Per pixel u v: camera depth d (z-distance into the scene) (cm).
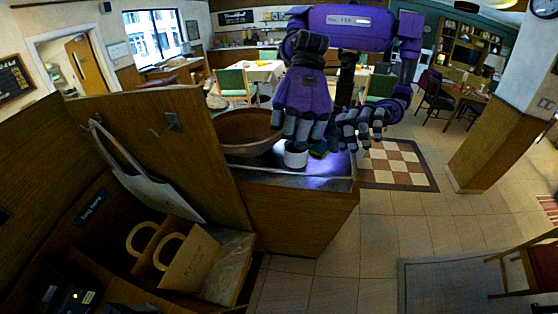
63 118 42.9
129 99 34.9
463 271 86.9
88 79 235.9
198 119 35.9
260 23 442.3
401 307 77.6
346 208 55.2
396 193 161.2
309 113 41.3
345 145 49.6
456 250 103.9
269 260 117.9
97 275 35.0
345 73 118.1
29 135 31.3
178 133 40.1
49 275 22.5
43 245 30.8
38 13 82.1
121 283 35.0
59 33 120.1
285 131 45.8
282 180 58.4
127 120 40.3
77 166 50.5
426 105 328.1
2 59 68.6
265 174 60.7
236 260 68.0
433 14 316.0
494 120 107.1
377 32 84.5
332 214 59.5
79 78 237.5
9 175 24.9
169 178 57.6
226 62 485.3
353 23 87.0
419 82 367.1
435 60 408.7
